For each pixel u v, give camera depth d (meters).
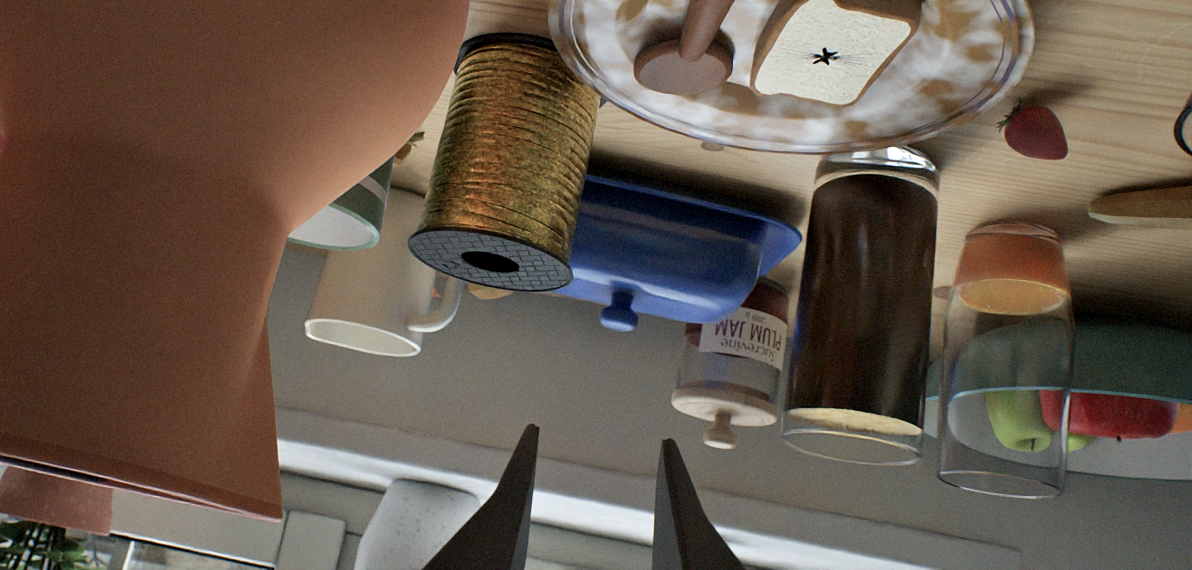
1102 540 0.824
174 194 0.280
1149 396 0.583
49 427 0.256
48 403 0.257
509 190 0.468
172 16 0.270
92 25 0.271
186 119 0.280
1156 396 0.582
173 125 0.280
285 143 0.295
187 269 0.280
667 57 0.453
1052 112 0.446
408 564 0.905
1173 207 0.491
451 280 0.679
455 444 0.860
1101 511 0.831
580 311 0.915
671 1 0.432
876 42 0.407
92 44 0.273
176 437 0.276
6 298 0.266
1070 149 0.489
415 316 0.686
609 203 0.608
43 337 0.262
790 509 0.824
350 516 1.137
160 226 0.277
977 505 0.839
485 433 0.886
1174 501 0.830
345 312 0.677
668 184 0.608
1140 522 0.826
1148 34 0.398
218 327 0.287
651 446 0.872
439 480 0.910
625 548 1.106
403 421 0.894
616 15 0.434
